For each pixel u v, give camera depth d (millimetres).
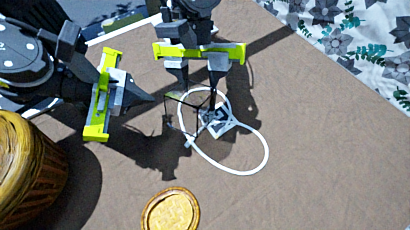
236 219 379
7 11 1003
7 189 270
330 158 436
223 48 300
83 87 260
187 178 419
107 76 278
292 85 540
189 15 238
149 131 477
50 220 383
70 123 491
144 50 619
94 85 262
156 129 479
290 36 641
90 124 254
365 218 376
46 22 1160
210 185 411
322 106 504
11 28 183
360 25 475
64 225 379
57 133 478
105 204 396
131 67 584
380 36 451
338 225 371
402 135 460
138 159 442
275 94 525
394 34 427
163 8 217
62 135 475
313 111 497
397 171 419
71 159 445
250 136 466
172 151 450
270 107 505
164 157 443
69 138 471
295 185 408
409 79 445
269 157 439
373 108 499
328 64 576
